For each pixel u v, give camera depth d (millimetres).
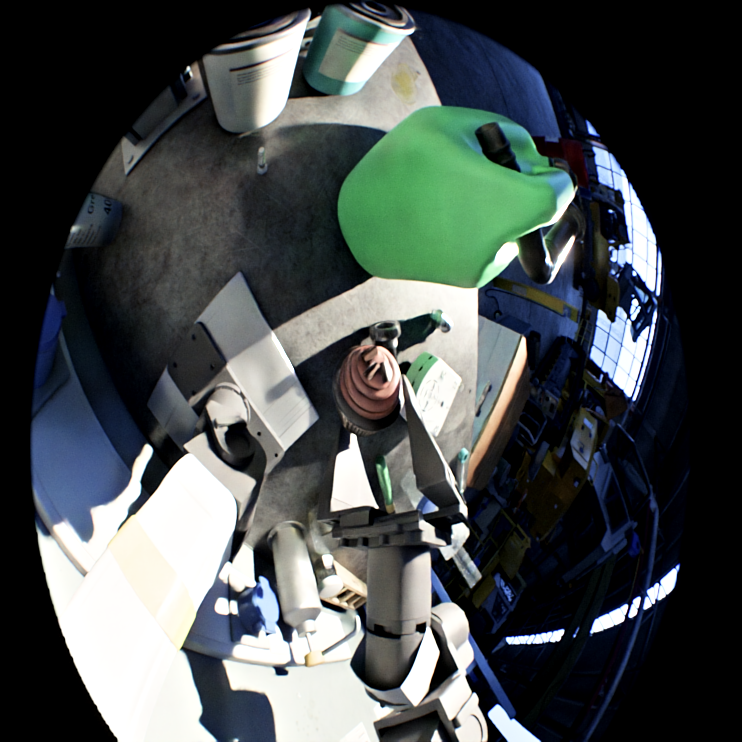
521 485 3276
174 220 87
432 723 63
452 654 116
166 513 70
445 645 125
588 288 2362
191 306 153
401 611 115
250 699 142
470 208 65
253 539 357
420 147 55
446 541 162
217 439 123
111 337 82
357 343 285
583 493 1929
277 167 123
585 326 5366
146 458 161
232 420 143
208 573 85
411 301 289
